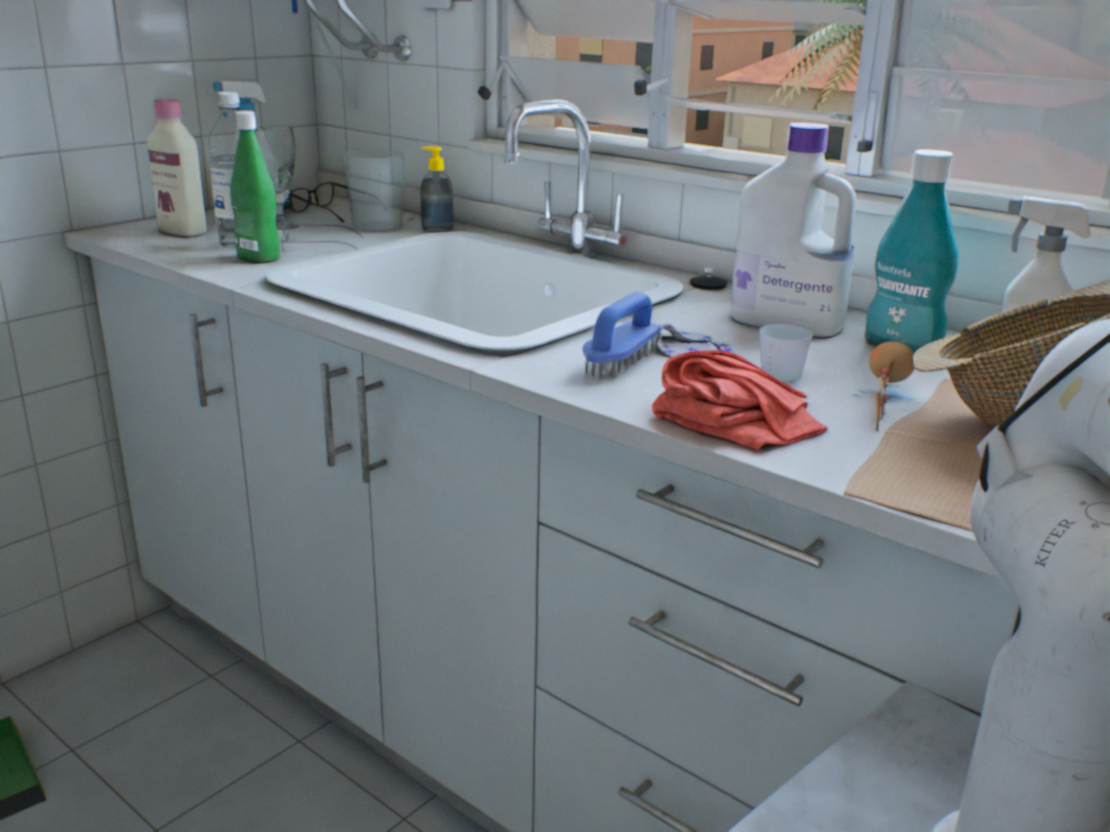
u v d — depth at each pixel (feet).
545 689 4.765
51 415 6.651
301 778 6.126
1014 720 2.253
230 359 5.755
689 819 4.379
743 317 4.894
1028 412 2.363
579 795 4.829
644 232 5.967
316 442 5.426
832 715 3.719
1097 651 2.066
